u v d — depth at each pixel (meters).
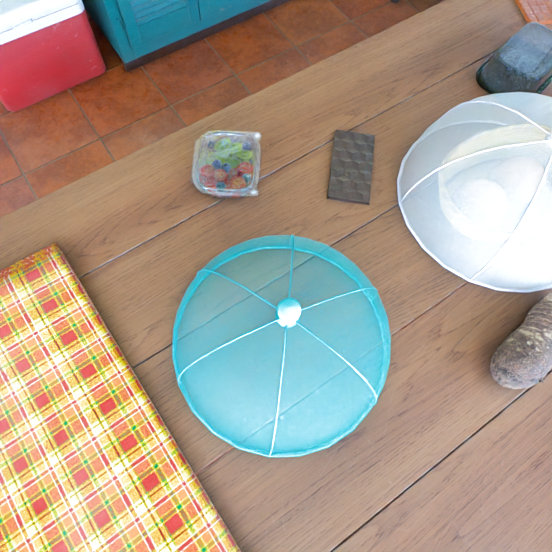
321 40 1.934
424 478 0.578
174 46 1.862
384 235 0.718
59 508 0.536
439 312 0.668
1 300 0.627
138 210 0.724
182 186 0.744
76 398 0.587
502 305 0.675
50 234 0.703
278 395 0.486
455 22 0.920
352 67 0.862
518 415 0.613
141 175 0.751
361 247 0.708
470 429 0.603
